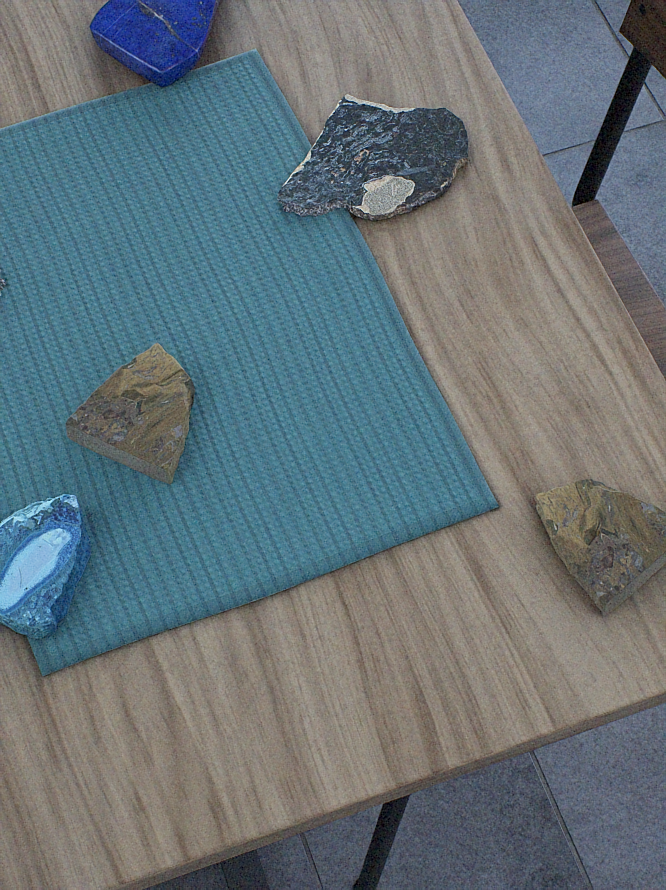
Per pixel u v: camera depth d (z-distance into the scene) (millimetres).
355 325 1021
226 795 867
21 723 889
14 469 969
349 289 1035
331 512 953
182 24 1128
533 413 989
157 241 1058
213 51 1148
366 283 1037
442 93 1125
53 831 858
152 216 1069
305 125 1111
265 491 961
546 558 938
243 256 1051
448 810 1618
